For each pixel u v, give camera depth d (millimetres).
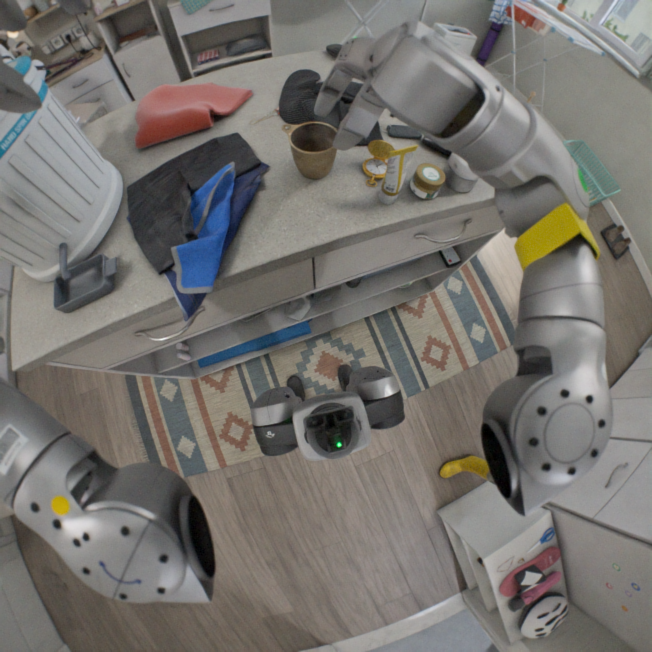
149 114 389
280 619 846
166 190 389
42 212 240
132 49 983
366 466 1115
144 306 342
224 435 1109
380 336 1280
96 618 677
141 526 91
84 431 1036
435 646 801
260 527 1001
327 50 534
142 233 361
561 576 584
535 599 525
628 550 348
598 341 129
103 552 77
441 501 1077
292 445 505
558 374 130
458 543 971
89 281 342
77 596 705
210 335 831
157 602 797
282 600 886
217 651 731
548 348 142
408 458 1133
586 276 138
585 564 499
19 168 180
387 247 535
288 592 904
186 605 818
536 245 175
